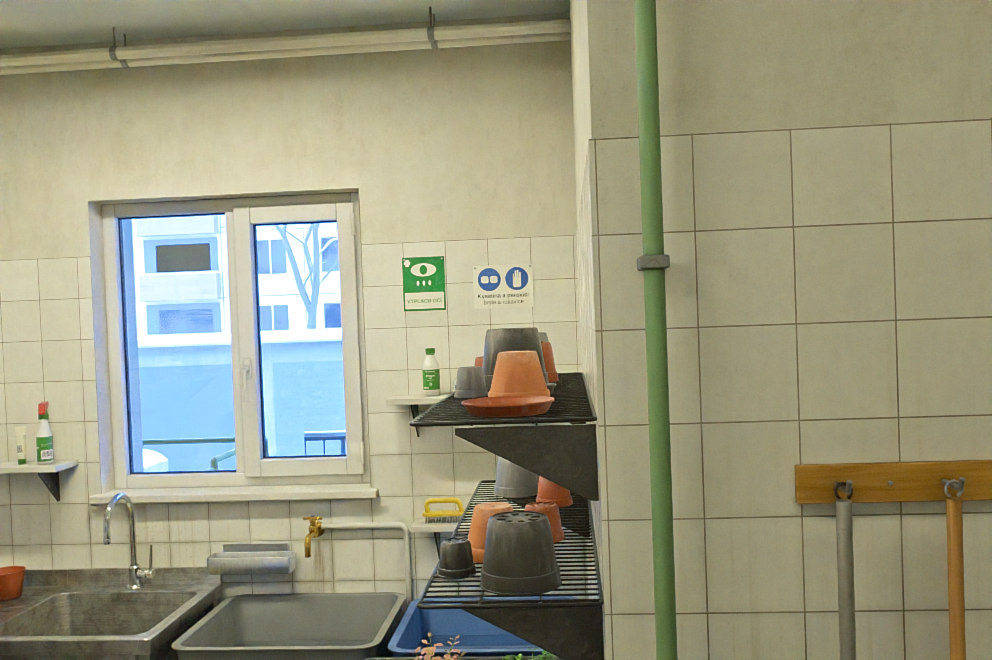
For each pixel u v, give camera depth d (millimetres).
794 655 1479
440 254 3337
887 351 1456
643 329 1485
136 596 3351
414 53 3331
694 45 1472
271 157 3381
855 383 1461
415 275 3341
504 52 3306
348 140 3357
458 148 3327
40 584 3469
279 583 3414
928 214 1446
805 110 1461
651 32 1409
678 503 1487
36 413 3469
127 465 3559
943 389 1451
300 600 3365
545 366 2319
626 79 1482
